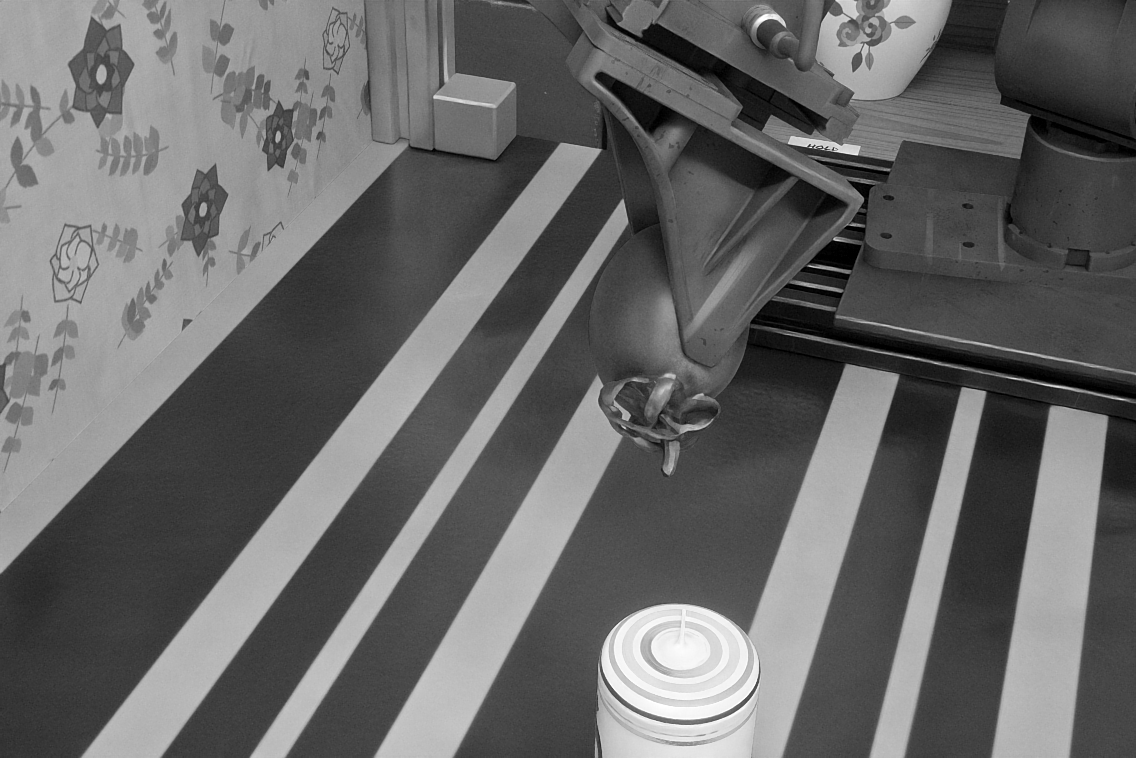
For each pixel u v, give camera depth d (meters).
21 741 0.577
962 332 0.742
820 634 0.629
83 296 0.707
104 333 0.729
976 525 0.685
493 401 0.753
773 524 0.683
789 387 0.767
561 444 0.727
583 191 0.924
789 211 0.515
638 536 0.675
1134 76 0.686
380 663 0.612
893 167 0.876
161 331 0.778
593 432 0.734
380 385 0.762
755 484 0.705
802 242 0.515
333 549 0.665
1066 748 0.583
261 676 0.605
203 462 0.711
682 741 0.499
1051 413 0.753
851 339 0.779
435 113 0.948
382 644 0.620
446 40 0.947
